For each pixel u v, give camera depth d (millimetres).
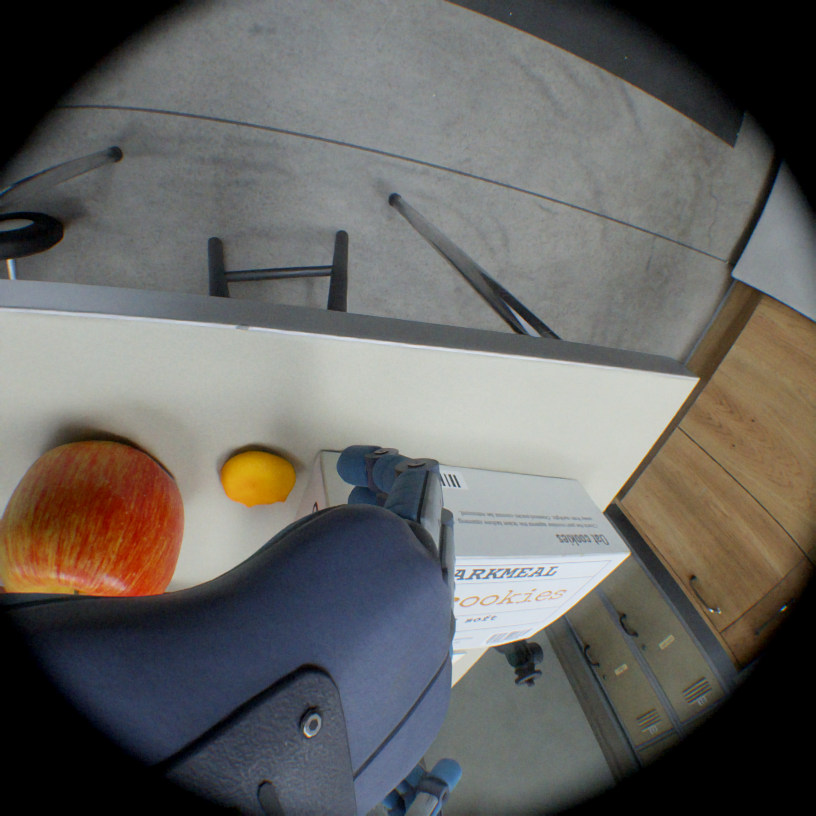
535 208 906
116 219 720
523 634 261
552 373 203
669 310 1189
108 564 127
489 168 831
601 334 1181
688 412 1267
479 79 722
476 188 851
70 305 135
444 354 180
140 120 635
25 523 120
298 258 855
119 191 693
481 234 916
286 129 706
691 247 1066
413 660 58
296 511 220
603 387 218
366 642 50
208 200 746
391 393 186
